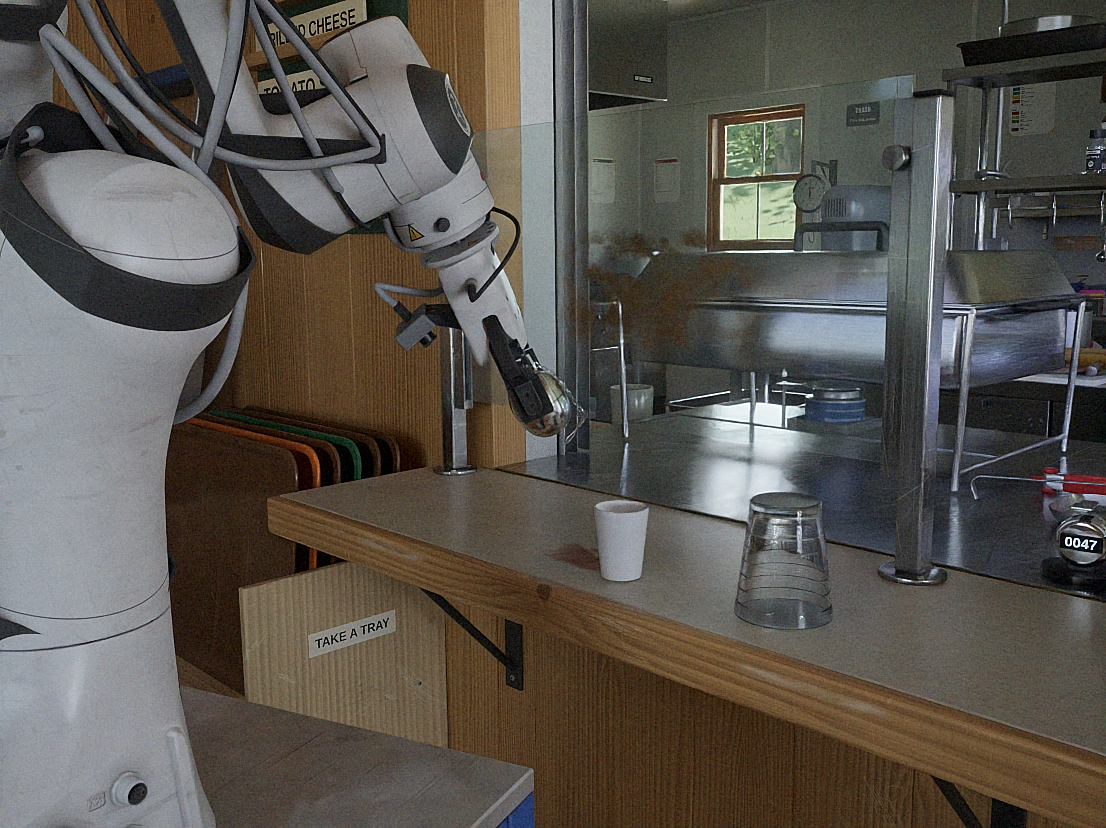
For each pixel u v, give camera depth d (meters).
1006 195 5.232
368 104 0.758
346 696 1.445
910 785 1.034
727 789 1.203
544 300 1.468
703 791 1.229
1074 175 2.671
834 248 3.057
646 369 6.281
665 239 6.820
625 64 5.343
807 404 1.547
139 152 0.533
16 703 0.531
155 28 2.006
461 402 1.385
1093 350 2.747
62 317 0.471
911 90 5.520
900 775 1.040
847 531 1.094
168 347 0.494
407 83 0.758
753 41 6.174
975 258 1.268
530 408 0.958
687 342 1.534
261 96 0.798
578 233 1.510
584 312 1.520
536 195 1.437
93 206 0.462
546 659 1.403
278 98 0.804
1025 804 0.642
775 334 1.424
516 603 0.967
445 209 0.874
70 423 0.507
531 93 1.412
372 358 1.613
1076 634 0.810
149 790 0.562
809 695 0.746
